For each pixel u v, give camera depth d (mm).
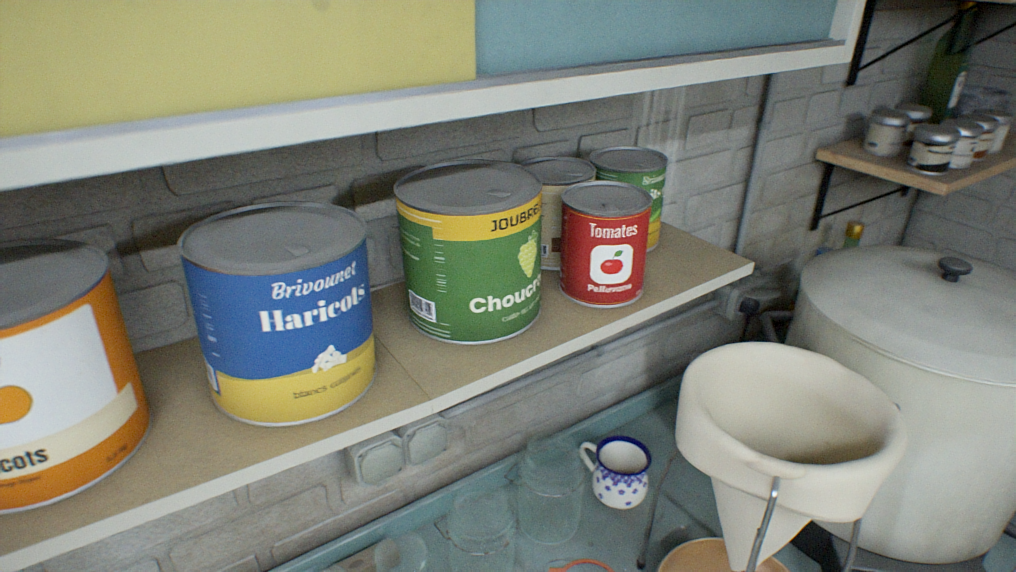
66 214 589
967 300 824
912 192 1662
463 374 621
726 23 550
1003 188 1508
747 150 1163
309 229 560
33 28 277
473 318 648
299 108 354
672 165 1054
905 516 851
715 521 1041
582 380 1158
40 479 447
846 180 1431
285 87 350
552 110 867
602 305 722
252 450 519
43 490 452
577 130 911
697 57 520
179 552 812
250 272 475
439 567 958
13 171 289
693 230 1171
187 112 327
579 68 457
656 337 1245
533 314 693
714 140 1094
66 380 438
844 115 1305
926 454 800
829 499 563
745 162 1175
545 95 445
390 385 605
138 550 776
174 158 326
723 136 1103
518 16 430
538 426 1139
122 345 491
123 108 309
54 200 579
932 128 1140
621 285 712
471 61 409
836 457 695
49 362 425
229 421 549
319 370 535
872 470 563
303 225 568
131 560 780
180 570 823
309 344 519
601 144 944
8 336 401
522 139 862
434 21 383
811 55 606
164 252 652
